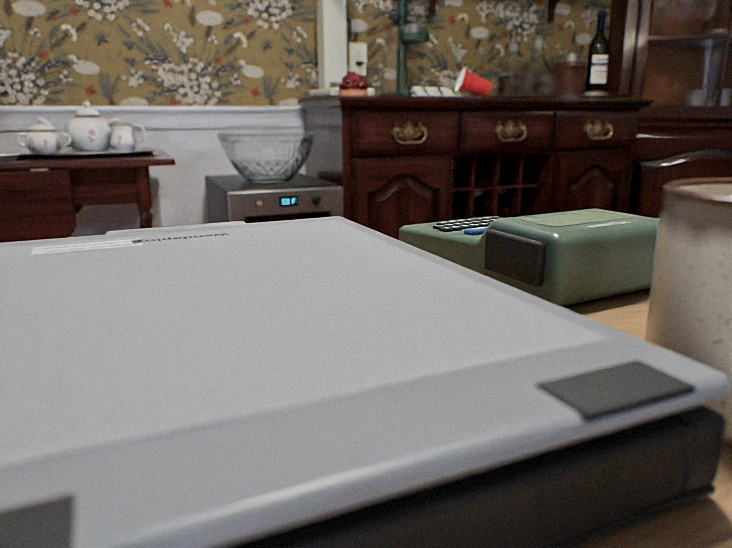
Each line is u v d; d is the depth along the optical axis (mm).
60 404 169
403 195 1990
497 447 151
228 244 373
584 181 2278
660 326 248
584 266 387
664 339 246
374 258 336
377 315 242
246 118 2173
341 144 1890
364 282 289
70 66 1929
